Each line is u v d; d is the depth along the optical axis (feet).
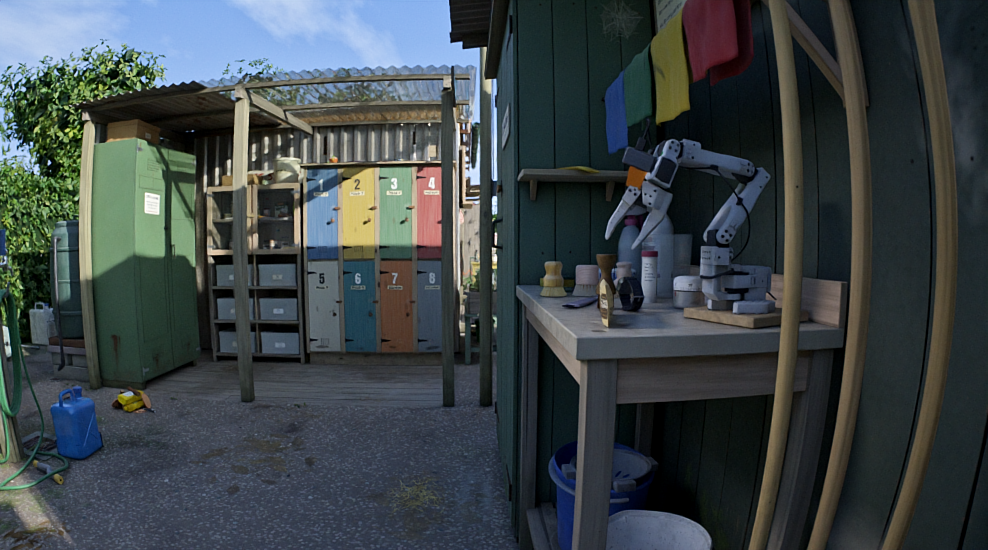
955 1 1.390
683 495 4.672
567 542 4.312
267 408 10.281
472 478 7.304
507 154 6.033
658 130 5.443
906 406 1.903
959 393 1.510
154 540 4.932
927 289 1.803
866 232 1.409
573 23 5.105
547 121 5.177
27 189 14.722
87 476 6.131
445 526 5.940
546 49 5.120
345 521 5.970
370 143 15.403
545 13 5.089
